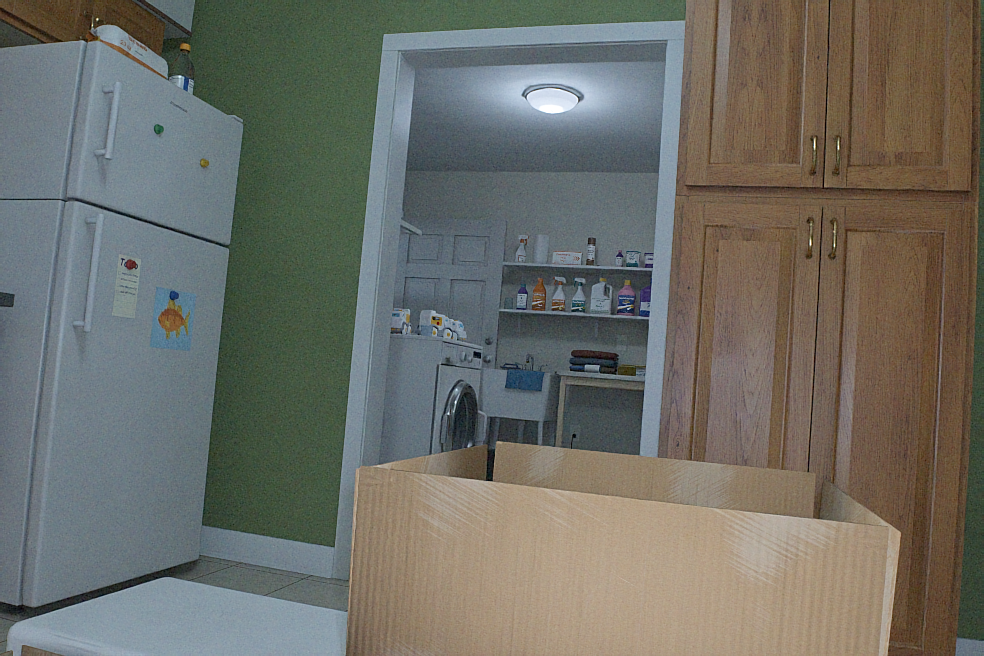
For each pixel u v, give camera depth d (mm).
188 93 2638
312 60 3170
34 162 2264
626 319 5710
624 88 4293
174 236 2620
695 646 647
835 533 622
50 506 2172
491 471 5531
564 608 680
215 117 2787
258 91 3230
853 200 2123
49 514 2170
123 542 2464
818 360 2095
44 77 2284
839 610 617
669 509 660
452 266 6154
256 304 3142
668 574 657
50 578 2182
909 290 2047
